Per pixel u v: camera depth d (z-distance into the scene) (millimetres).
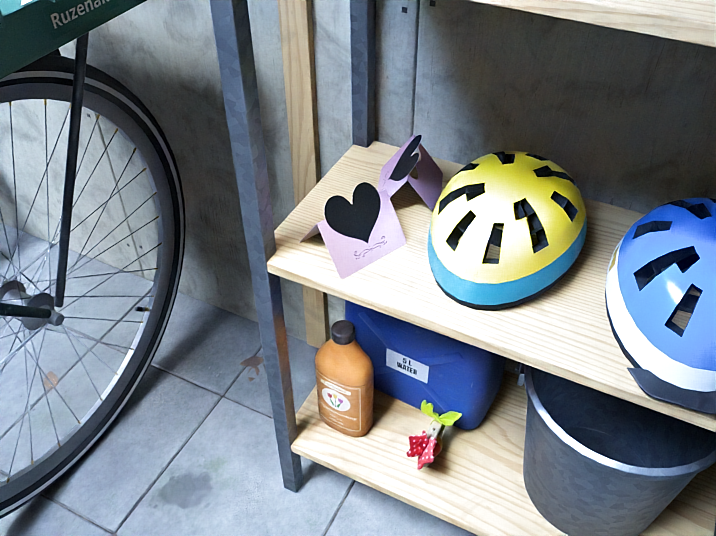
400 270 806
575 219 746
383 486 1025
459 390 1026
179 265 1291
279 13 929
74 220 1521
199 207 1293
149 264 1494
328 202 786
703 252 658
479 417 1069
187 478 1192
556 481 893
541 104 857
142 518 1139
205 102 1117
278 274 820
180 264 1293
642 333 667
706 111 773
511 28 815
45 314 962
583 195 909
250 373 1355
